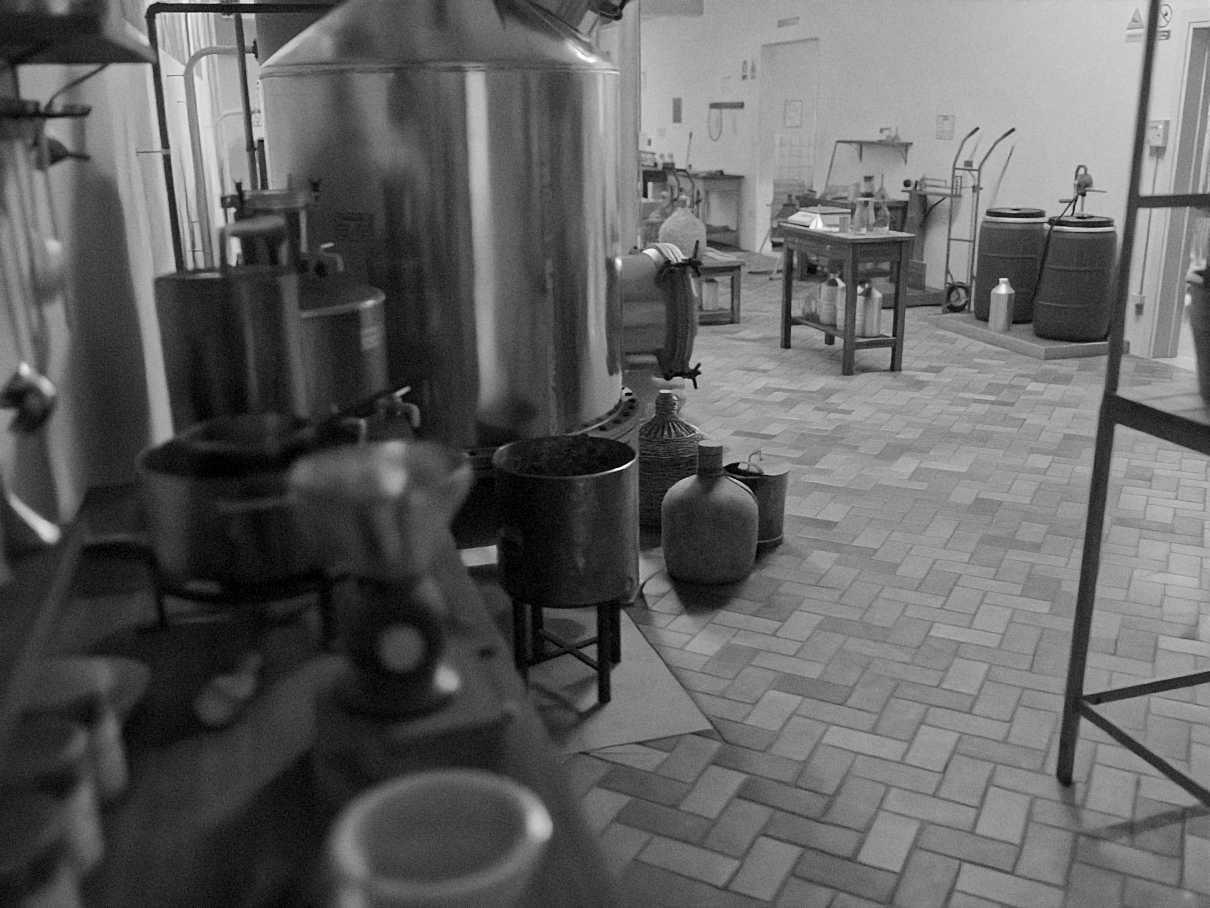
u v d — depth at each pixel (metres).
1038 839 2.572
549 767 1.315
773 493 4.230
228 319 2.021
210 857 1.162
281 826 1.212
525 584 3.074
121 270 3.266
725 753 2.941
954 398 6.480
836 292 7.411
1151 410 2.384
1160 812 2.661
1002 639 3.547
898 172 10.101
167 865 1.150
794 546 4.324
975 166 9.010
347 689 1.251
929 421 6.010
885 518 4.604
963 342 8.003
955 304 9.173
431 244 3.157
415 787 1.077
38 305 1.660
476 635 1.635
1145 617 3.679
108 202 3.125
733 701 3.202
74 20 1.348
